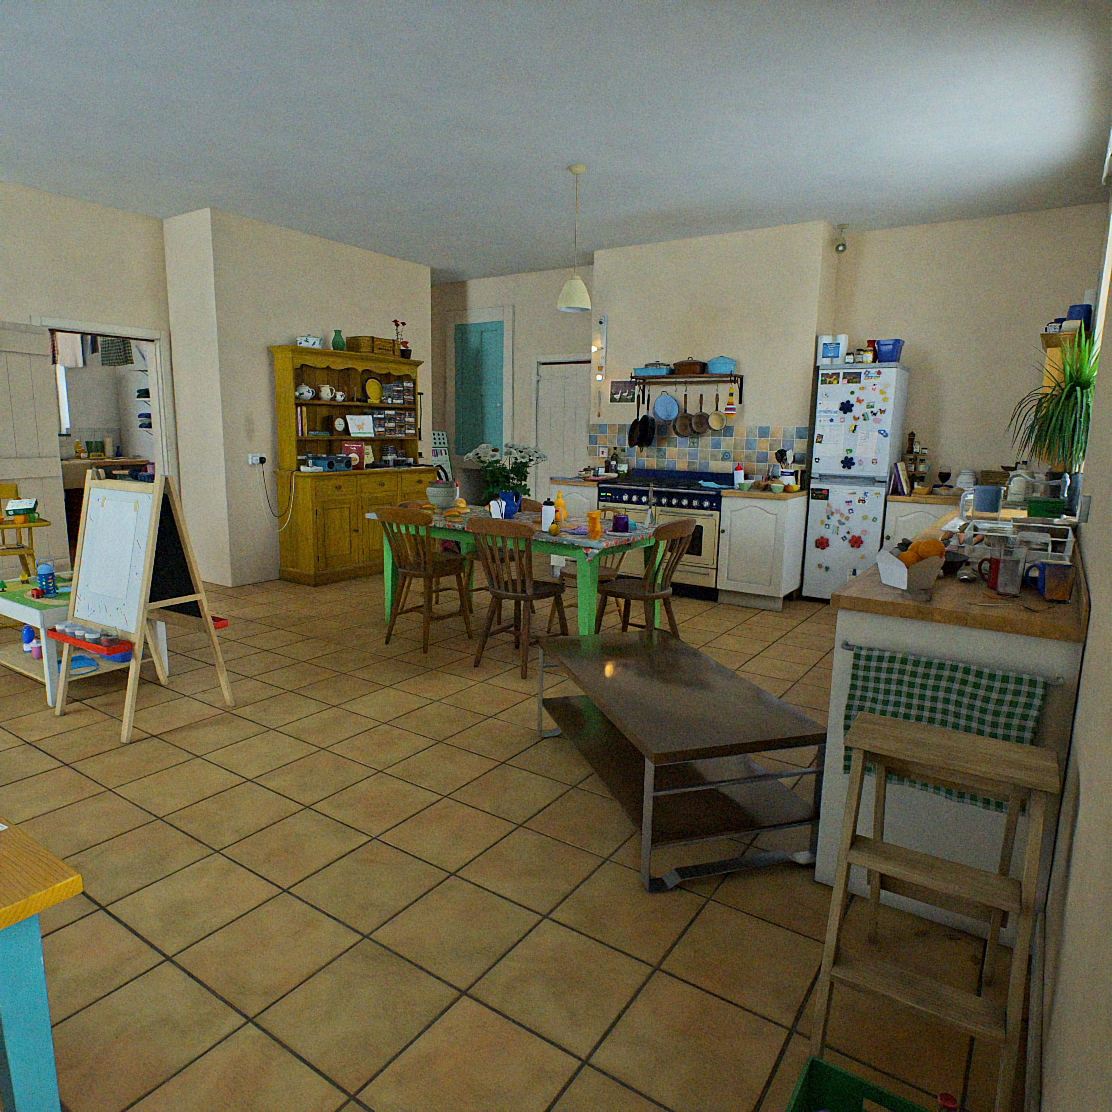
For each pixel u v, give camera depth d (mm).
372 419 6826
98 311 5632
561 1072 1565
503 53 3197
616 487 6121
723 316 6132
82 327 5537
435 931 1994
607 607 5652
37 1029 982
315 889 2164
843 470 5659
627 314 6617
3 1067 972
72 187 5162
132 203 5518
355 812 2597
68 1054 1584
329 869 2262
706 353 6256
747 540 5632
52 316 5382
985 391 5582
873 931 1958
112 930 1972
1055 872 1765
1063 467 4205
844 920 2072
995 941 1772
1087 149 4130
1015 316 5414
